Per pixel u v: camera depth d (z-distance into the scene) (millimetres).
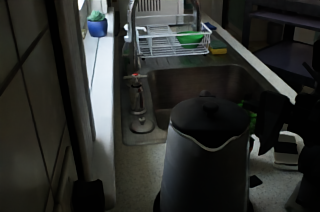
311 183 533
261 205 587
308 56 1949
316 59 337
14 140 185
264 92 351
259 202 594
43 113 256
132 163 710
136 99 873
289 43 2184
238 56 1290
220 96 1269
